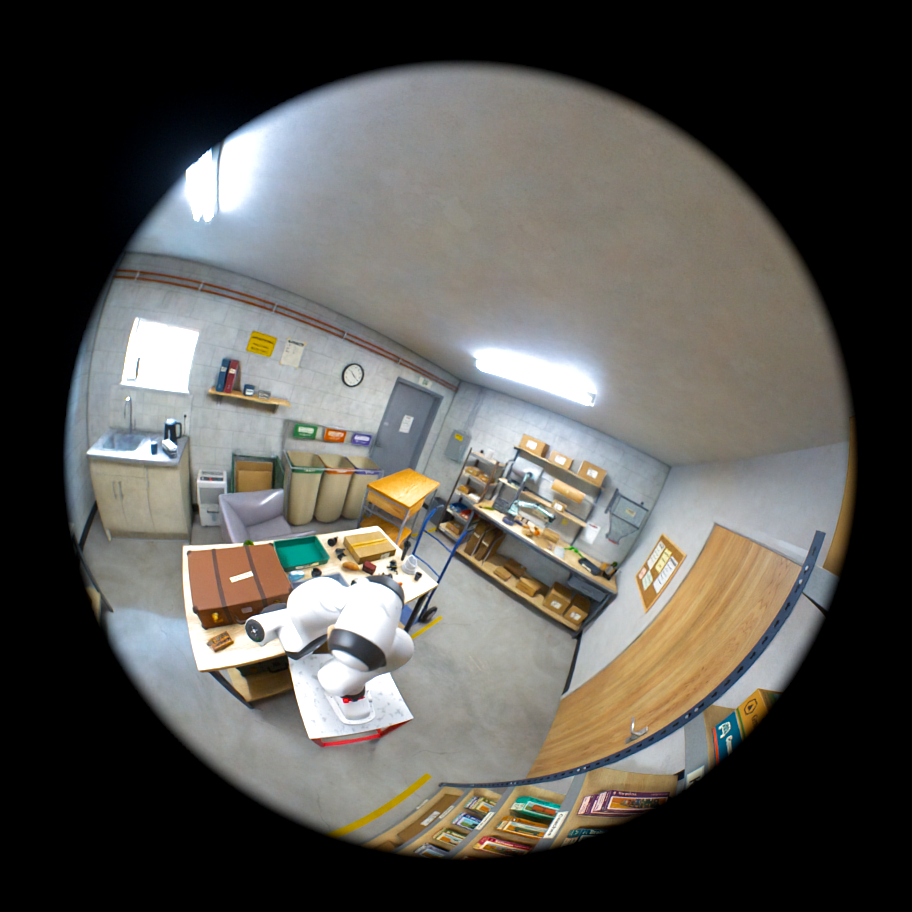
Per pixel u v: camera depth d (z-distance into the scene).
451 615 2.111
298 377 1.987
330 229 0.551
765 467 0.449
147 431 0.659
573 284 0.589
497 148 0.157
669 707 0.273
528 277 0.669
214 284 0.758
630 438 2.260
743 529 0.522
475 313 1.191
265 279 1.121
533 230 0.417
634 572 1.905
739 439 0.618
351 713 0.385
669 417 1.112
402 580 1.313
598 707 0.731
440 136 0.133
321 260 0.849
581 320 0.788
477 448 3.879
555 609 2.419
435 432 4.255
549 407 3.087
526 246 0.501
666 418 1.158
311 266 0.927
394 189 0.338
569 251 0.442
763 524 0.370
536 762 0.545
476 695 1.220
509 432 3.583
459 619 2.090
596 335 0.835
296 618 0.316
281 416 2.005
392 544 1.530
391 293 1.232
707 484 1.146
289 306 1.523
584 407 2.150
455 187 0.317
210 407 1.276
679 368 0.630
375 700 0.512
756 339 0.183
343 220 0.494
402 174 0.272
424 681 1.244
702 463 1.345
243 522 1.285
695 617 0.593
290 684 0.635
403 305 1.405
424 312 1.438
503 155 0.175
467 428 4.008
